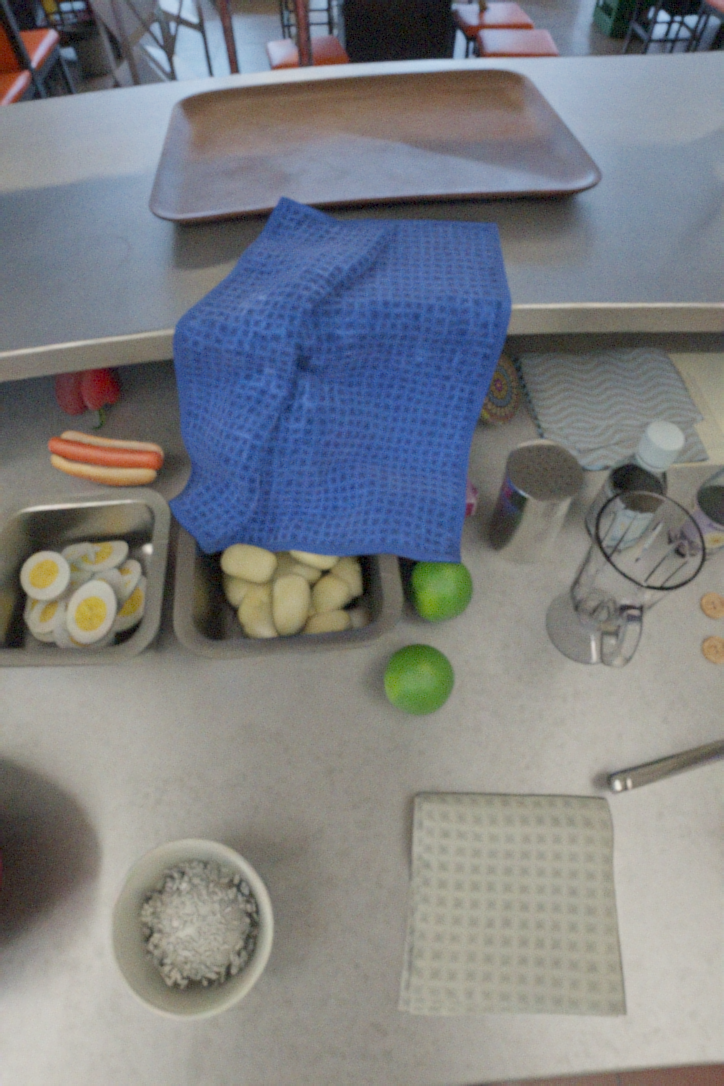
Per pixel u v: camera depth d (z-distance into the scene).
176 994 0.343
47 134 0.665
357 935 0.389
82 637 0.470
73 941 0.390
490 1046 0.350
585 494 0.568
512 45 2.118
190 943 0.355
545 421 0.605
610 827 0.405
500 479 0.580
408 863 0.412
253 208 0.496
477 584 0.524
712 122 0.614
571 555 0.534
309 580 0.508
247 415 0.471
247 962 0.358
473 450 0.599
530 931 0.379
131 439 0.628
